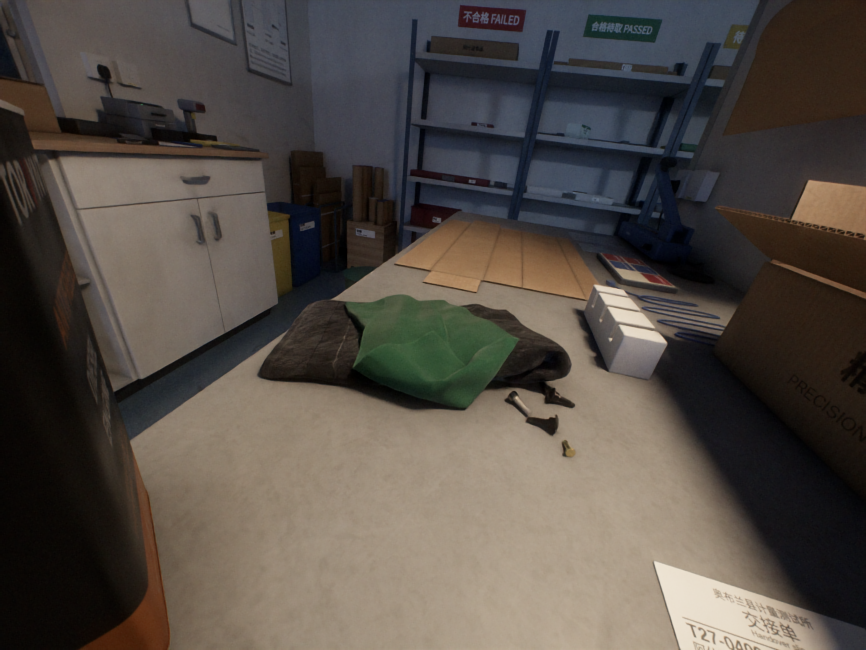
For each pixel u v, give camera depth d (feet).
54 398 0.268
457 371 0.915
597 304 1.549
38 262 0.274
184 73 5.940
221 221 5.149
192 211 4.649
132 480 0.482
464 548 0.622
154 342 4.508
